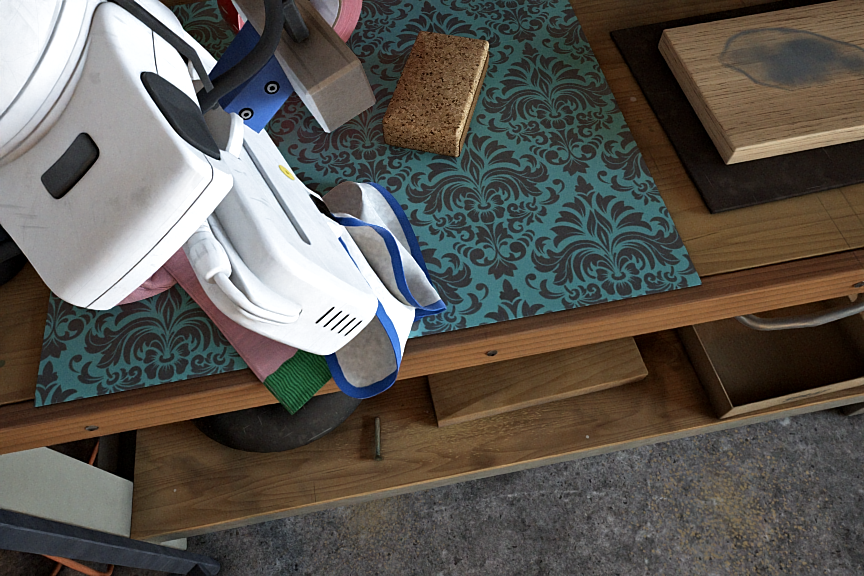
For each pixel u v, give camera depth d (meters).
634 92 0.508
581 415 1.042
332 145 0.486
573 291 0.413
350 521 1.190
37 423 0.381
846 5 0.519
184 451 1.032
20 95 0.170
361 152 0.481
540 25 0.550
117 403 0.386
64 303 0.421
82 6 0.176
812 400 1.042
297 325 0.239
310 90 0.224
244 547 1.173
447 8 0.566
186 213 0.177
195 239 0.207
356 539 1.173
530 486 1.212
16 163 0.183
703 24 0.513
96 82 0.176
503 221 0.444
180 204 0.174
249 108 0.254
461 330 0.404
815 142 0.458
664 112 0.490
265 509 0.981
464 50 0.494
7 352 0.406
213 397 0.395
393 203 0.453
